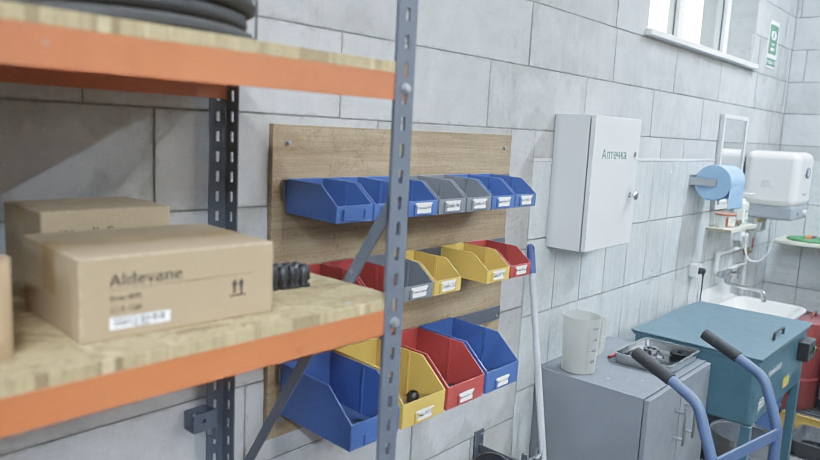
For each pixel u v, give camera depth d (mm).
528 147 2261
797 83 4395
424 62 1832
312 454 1717
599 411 2328
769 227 4556
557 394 2433
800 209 3894
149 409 1367
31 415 693
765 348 2663
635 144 2509
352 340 1022
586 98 2505
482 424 2277
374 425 1471
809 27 4328
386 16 1706
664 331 2831
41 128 1150
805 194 3909
